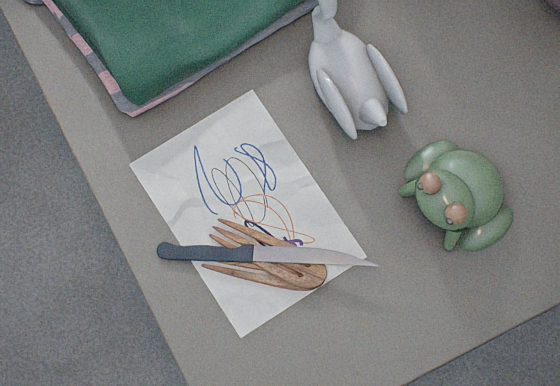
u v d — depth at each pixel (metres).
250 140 0.989
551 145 0.990
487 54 1.011
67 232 1.745
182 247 0.959
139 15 0.995
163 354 1.698
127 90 0.963
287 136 0.991
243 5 1.002
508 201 0.977
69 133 0.991
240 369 0.939
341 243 0.966
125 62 0.973
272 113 0.996
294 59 1.009
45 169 1.771
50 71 1.005
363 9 1.022
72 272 1.729
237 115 0.995
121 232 0.968
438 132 0.992
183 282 0.958
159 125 0.993
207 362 0.941
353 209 0.974
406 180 0.980
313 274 0.950
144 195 0.977
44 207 1.755
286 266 0.953
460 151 0.965
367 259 0.963
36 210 1.754
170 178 0.980
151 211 0.973
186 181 0.980
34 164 1.773
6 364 1.694
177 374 1.691
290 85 1.003
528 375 1.693
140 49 0.982
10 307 1.715
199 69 0.980
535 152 0.988
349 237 0.968
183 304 0.953
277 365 0.940
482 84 1.004
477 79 1.005
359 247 0.966
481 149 0.989
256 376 0.938
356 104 0.961
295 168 0.983
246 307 0.952
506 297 0.956
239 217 0.972
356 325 0.949
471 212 0.934
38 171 1.770
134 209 0.974
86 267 1.731
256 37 1.002
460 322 0.950
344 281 0.958
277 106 0.998
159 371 1.692
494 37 1.015
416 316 0.951
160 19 0.990
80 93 1.000
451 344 0.945
